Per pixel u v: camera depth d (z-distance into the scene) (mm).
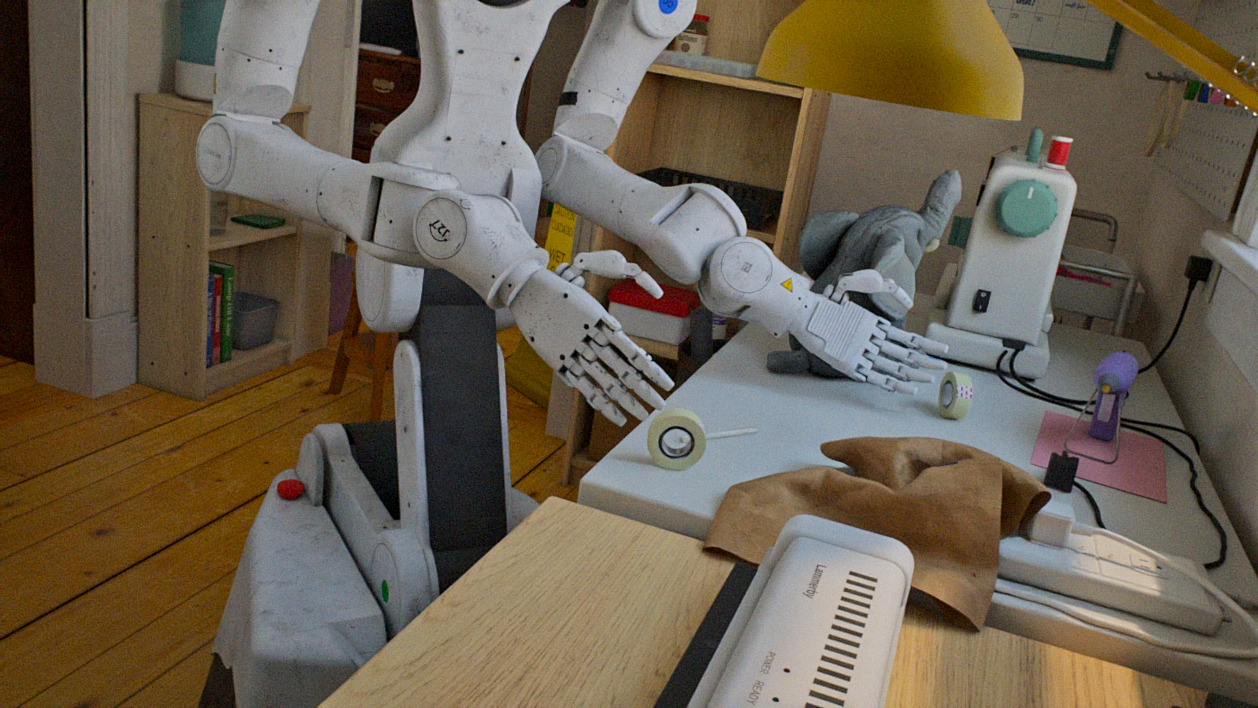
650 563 839
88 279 2628
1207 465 1328
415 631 702
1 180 2733
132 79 2625
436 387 1375
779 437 1105
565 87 1439
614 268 1010
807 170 2415
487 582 774
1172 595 841
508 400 3154
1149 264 2117
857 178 2540
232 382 2943
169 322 2771
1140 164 2336
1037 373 1437
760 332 1484
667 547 868
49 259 2647
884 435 1161
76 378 2716
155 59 2679
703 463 1009
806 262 1347
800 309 1207
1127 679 784
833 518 902
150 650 1801
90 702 1658
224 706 1457
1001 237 1413
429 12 1251
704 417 1127
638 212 1254
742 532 878
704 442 973
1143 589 844
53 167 2570
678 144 2628
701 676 649
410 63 4976
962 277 1443
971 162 2448
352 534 1508
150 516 2216
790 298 1190
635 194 1283
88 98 2492
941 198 1352
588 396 1012
